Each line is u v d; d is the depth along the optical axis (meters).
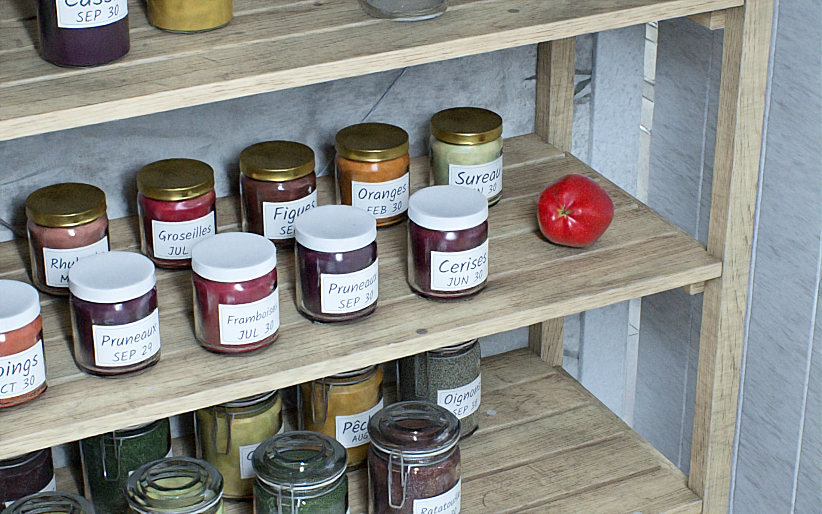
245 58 1.630
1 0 1.773
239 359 1.752
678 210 2.281
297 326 1.820
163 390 1.702
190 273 1.913
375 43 1.663
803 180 2.024
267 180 1.921
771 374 2.157
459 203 1.842
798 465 2.145
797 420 2.125
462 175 2.020
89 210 1.829
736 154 1.879
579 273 1.910
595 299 1.873
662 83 2.259
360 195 1.983
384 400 2.261
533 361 2.346
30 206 1.837
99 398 1.689
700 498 2.073
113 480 1.976
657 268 1.920
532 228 2.008
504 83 2.207
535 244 1.971
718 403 2.013
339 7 1.752
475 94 2.195
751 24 1.819
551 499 2.075
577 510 2.049
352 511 2.053
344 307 1.800
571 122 2.227
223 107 2.047
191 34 1.686
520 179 2.122
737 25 1.827
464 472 2.118
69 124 1.530
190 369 1.736
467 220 1.815
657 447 2.446
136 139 2.014
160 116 2.016
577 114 2.276
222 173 2.080
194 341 1.784
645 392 2.448
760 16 1.820
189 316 1.829
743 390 2.226
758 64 1.844
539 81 2.213
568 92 2.207
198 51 1.650
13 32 1.692
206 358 1.754
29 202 1.846
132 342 1.705
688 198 2.254
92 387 1.707
